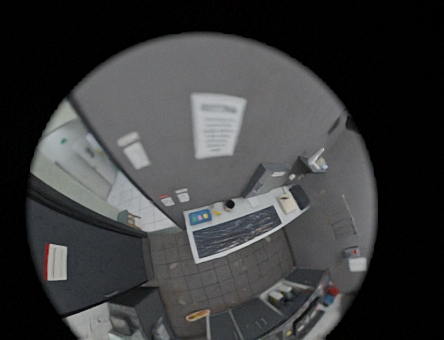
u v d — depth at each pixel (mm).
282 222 828
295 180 1001
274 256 1409
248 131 299
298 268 1053
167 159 360
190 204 836
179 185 555
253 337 316
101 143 156
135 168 331
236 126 272
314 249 790
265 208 909
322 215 661
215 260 1474
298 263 1125
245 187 820
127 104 104
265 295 1024
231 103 180
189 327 860
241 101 170
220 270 1392
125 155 254
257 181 628
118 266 678
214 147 363
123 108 108
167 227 1748
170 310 1030
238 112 213
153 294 980
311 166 412
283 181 918
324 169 468
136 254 1096
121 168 292
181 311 1034
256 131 297
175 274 1366
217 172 538
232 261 1451
